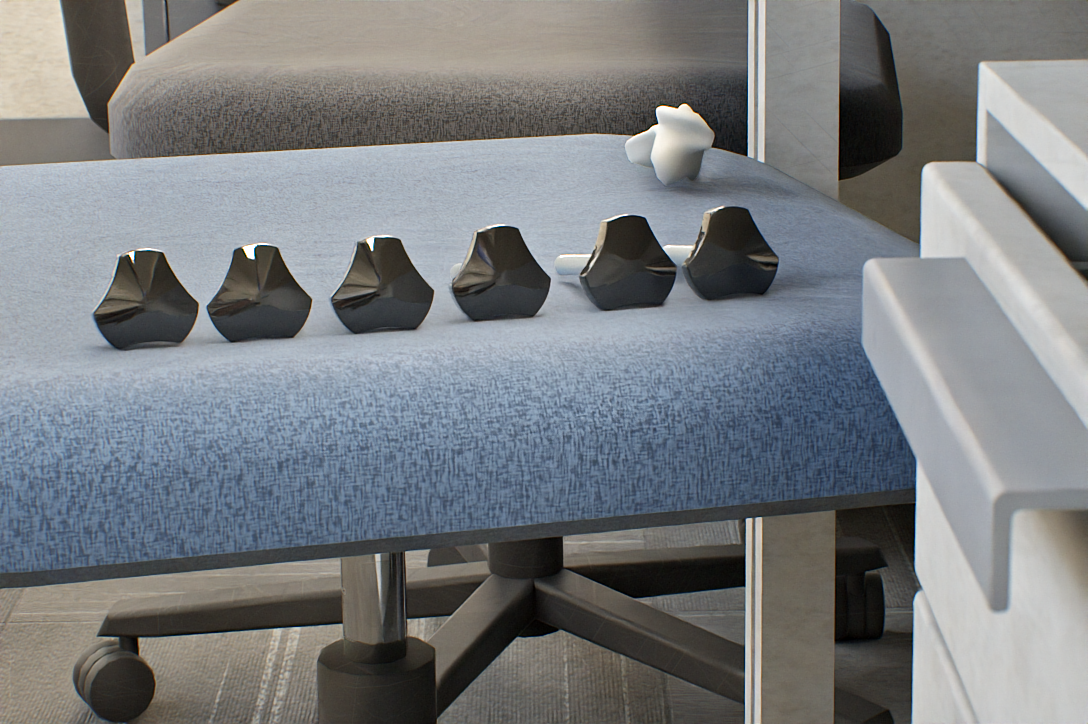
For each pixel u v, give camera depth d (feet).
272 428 2.917
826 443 3.061
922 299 2.134
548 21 5.988
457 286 3.241
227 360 3.020
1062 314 1.940
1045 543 1.937
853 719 5.478
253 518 2.915
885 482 3.091
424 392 2.966
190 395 2.923
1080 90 2.378
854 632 6.590
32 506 2.852
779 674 4.795
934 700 2.505
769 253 3.359
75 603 6.995
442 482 2.958
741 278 3.343
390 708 3.769
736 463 3.039
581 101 5.032
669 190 4.045
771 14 4.503
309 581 6.178
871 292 2.229
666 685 6.372
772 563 4.743
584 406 2.998
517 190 4.080
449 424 2.960
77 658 6.609
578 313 3.289
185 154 5.118
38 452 2.857
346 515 2.940
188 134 5.106
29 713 6.268
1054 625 1.908
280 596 6.111
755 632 4.905
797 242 3.674
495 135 5.044
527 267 3.257
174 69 5.210
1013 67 2.518
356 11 6.138
